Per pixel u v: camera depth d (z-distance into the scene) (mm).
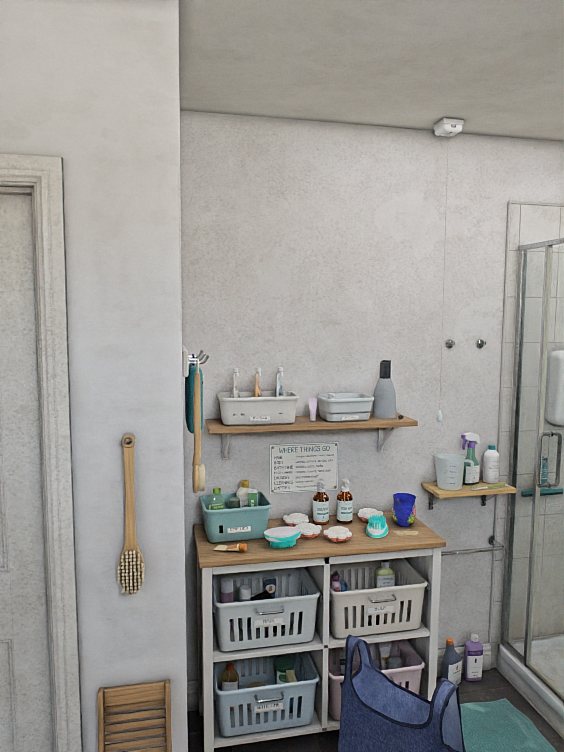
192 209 2235
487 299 2540
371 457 2498
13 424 1483
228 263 2285
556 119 2257
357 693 2072
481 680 2635
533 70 1809
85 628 1510
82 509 1478
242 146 2252
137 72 1402
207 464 2348
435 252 2466
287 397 2190
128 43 1391
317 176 2326
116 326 1451
